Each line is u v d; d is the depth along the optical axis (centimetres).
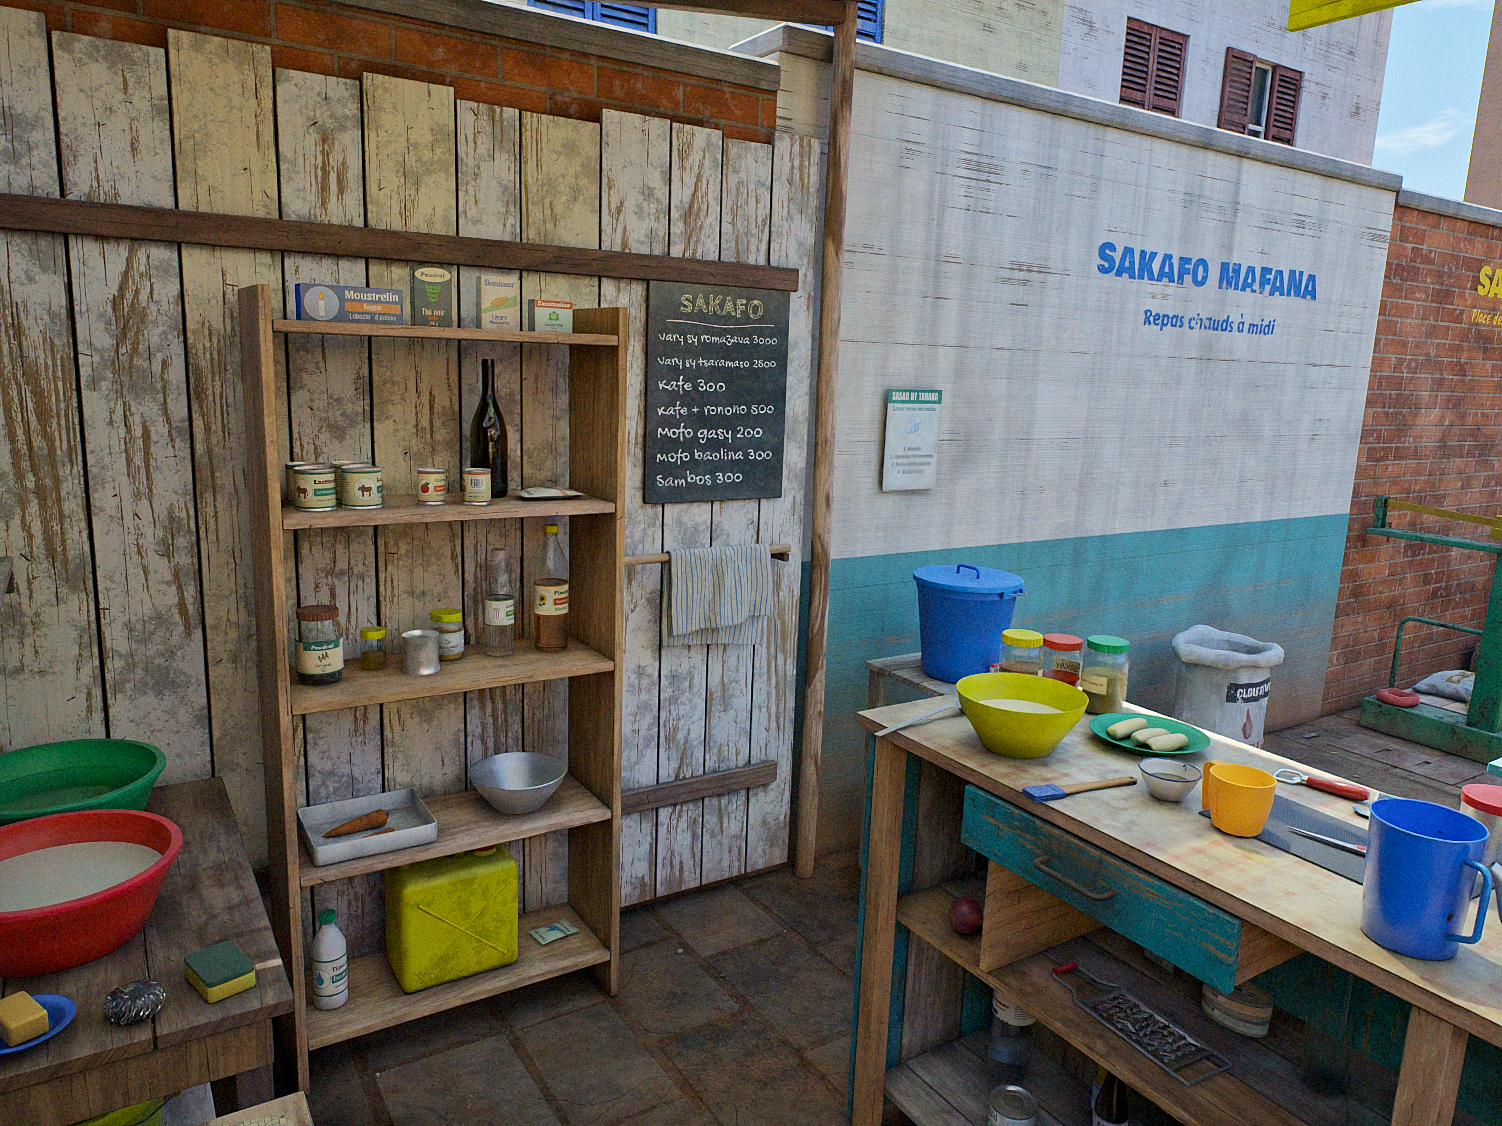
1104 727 186.8
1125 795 160.6
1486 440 514.9
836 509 303.4
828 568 294.8
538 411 245.0
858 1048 203.4
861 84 281.9
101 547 202.3
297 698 202.1
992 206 314.7
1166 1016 168.4
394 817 232.5
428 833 220.7
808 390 285.4
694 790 285.8
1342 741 444.8
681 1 241.6
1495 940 122.6
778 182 268.7
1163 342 369.0
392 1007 223.8
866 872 197.7
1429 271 457.3
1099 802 157.6
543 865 267.5
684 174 254.2
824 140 278.7
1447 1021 111.2
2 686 197.7
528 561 250.4
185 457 207.3
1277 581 435.8
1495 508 533.7
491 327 218.0
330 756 233.3
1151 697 402.6
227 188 202.9
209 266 203.6
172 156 200.6
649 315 254.1
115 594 205.0
